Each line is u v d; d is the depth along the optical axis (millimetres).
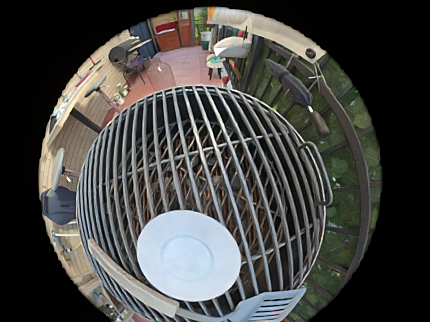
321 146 198
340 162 143
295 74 195
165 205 108
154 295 67
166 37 1131
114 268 74
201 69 1207
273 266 189
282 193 186
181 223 92
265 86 392
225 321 70
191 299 72
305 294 157
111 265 75
